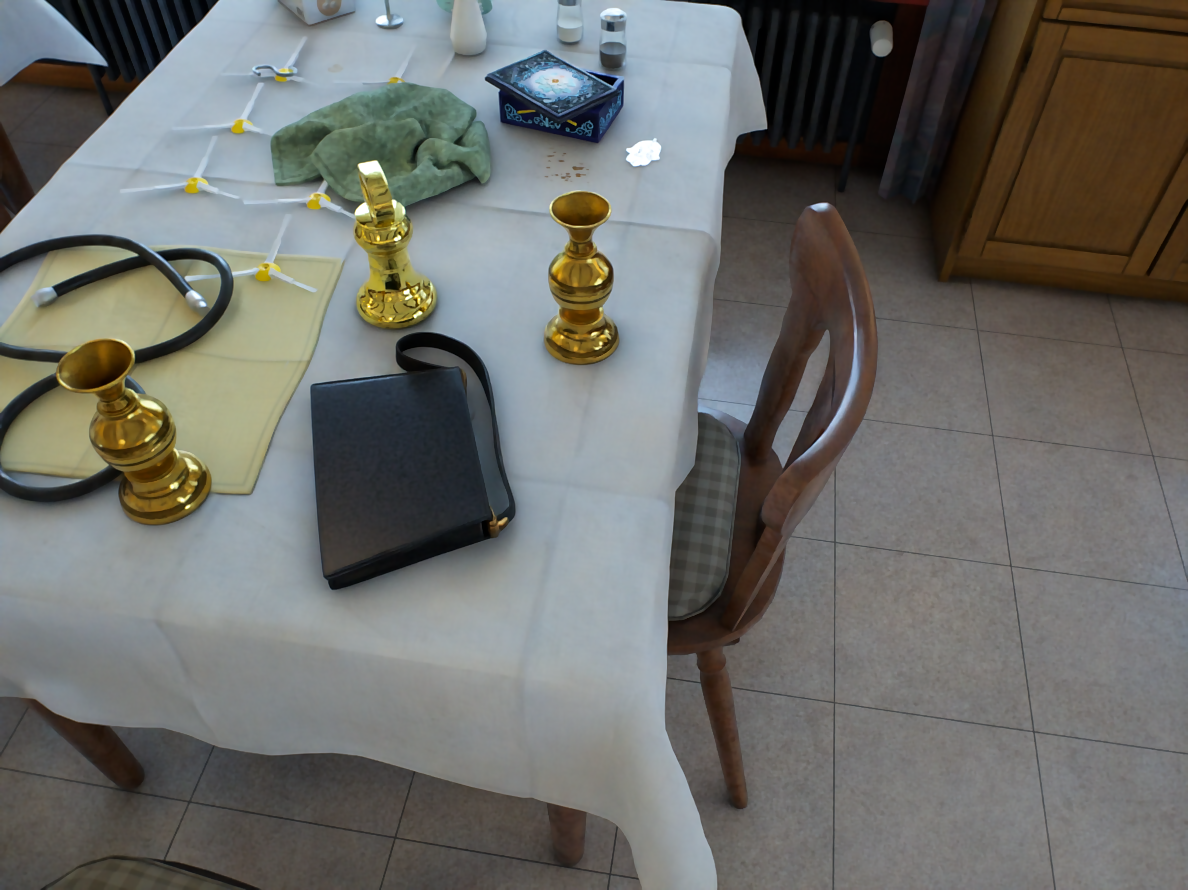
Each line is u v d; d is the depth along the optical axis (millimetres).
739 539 1257
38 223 1188
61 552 870
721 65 1484
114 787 1475
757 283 2301
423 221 1206
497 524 875
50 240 1142
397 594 850
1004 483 1913
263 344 1053
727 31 1557
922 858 1433
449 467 906
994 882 1412
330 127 1273
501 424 985
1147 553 1808
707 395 2054
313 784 1487
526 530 898
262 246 1167
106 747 1364
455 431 934
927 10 2117
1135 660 1659
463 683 819
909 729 1568
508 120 1353
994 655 1660
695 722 1568
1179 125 1916
